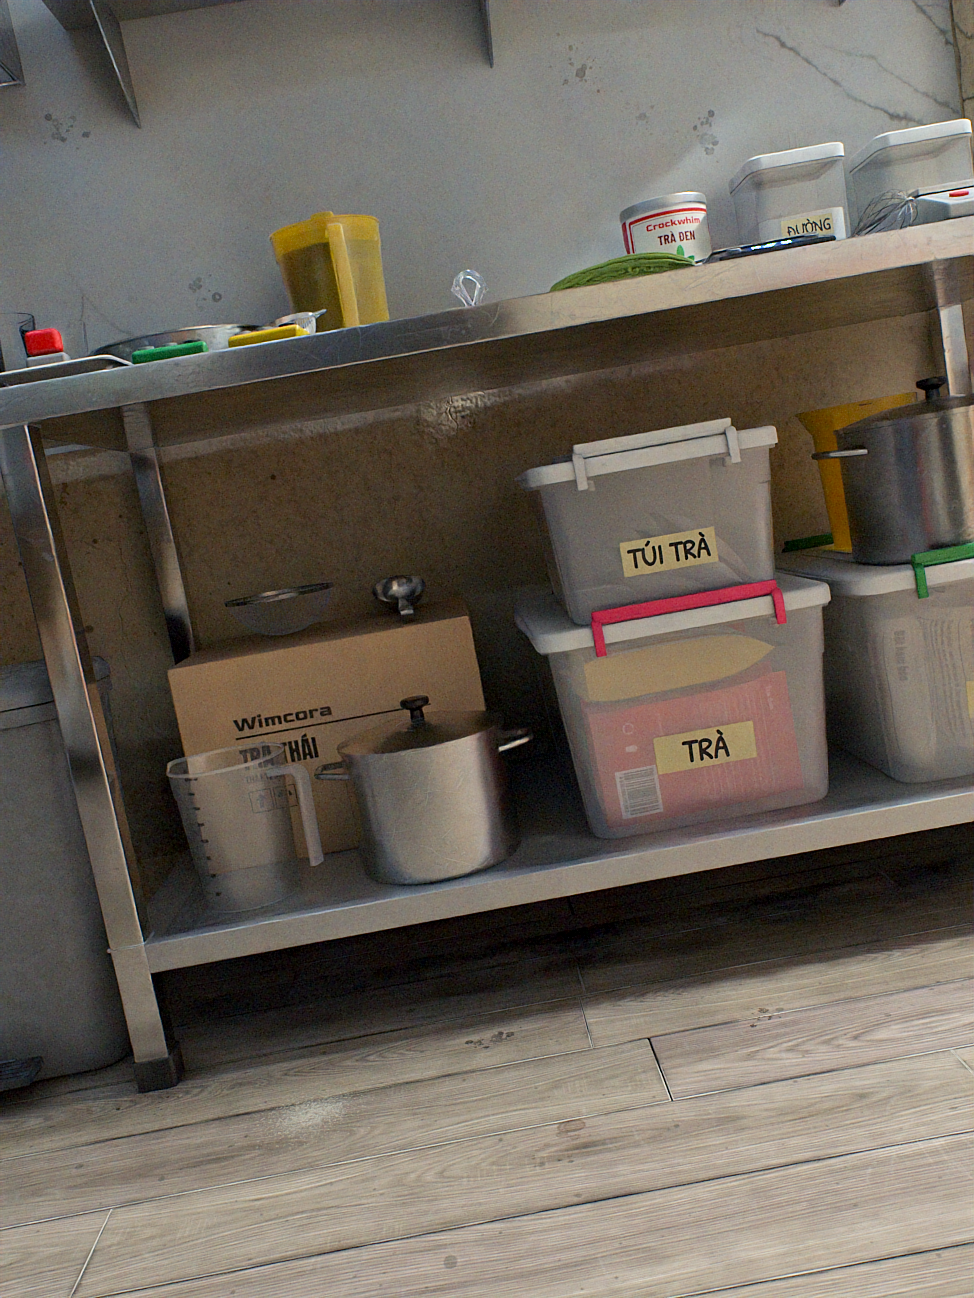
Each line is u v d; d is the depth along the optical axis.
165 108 1.812
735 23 1.830
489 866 1.386
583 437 1.901
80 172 1.819
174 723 1.931
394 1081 1.277
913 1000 1.251
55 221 1.826
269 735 1.550
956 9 1.824
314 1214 1.059
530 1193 1.032
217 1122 1.257
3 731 1.359
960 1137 1.003
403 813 1.361
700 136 1.848
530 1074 1.239
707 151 1.851
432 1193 1.058
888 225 1.376
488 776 1.387
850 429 1.444
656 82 1.835
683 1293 0.875
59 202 1.823
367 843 1.404
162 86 1.808
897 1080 1.106
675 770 1.398
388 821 1.370
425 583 1.798
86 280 1.838
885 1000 1.262
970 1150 0.984
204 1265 1.014
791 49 1.837
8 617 1.900
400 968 1.587
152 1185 1.156
